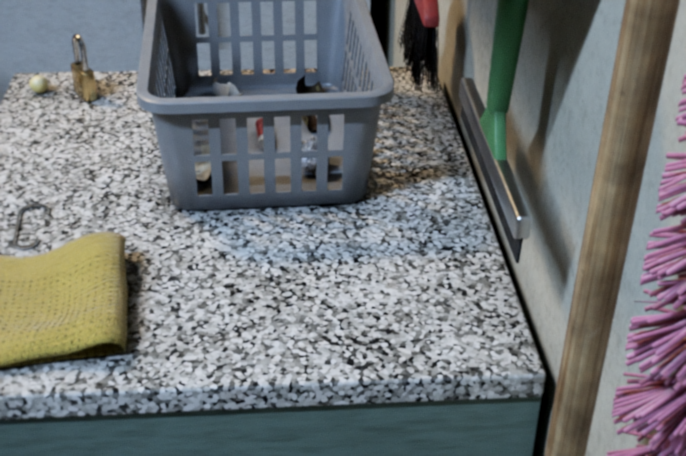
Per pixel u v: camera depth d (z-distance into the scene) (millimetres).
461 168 1100
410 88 1264
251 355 838
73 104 1212
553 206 835
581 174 758
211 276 928
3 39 1787
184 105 930
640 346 346
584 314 535
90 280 877
